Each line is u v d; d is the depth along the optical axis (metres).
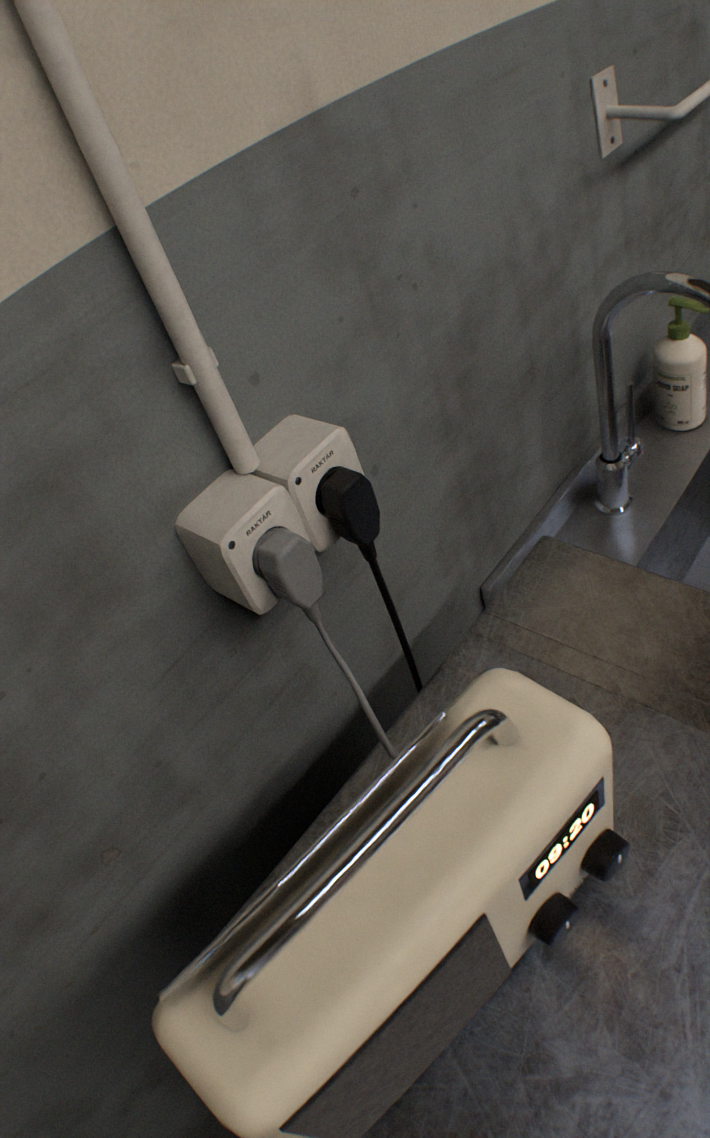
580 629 0.581
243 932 0.328
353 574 0.726
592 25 0.731
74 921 0.585
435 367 0.718
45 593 0.479
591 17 0.725
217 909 0.732
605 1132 0.345
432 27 0.561
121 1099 0.710
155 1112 0.767
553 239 0.806
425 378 0.712
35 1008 0.577
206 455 0.547
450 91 0.605
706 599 0.566
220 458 0.557
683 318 1.185
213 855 0.700
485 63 0.625
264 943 0.286
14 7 0.331
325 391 0.618
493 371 0.797
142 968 0.671
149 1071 0.732
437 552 0.826
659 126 0.923
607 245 0.907
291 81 0.483
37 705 0.500
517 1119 0.363
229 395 0.519
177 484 0.535
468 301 0.724
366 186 0.573
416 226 0.633
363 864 0.304
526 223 0.756
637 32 0.807
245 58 0.450
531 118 0.704
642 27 0.813
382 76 0.543
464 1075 0.387
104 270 0.436
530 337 0.833
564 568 0.627
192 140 0.446
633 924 0.421
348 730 0.807
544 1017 0.399
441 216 0.653
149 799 0.612
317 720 0.758
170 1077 0.766
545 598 0.611
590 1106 0.357
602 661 0.556
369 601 0.760
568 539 1.001
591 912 0.434
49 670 0.500
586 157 0.805
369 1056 0.301
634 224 0.948
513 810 0.336
